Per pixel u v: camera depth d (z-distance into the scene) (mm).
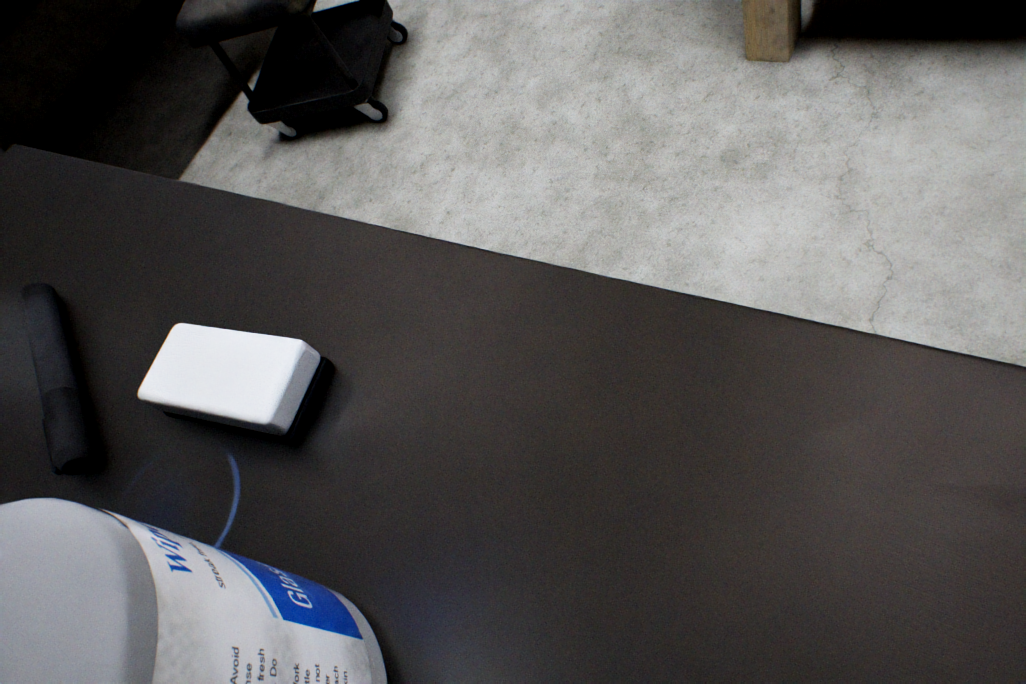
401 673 244
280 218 383
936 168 1264
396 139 1817
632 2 1752
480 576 250
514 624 239
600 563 238
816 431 235
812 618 210
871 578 210
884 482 221
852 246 1247
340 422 304
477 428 279
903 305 1168
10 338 413
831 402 238
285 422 298
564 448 262
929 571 206
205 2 1641
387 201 1718
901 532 213
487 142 1695
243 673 177
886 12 1466
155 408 346
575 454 260
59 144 2338
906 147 1304
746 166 1405
